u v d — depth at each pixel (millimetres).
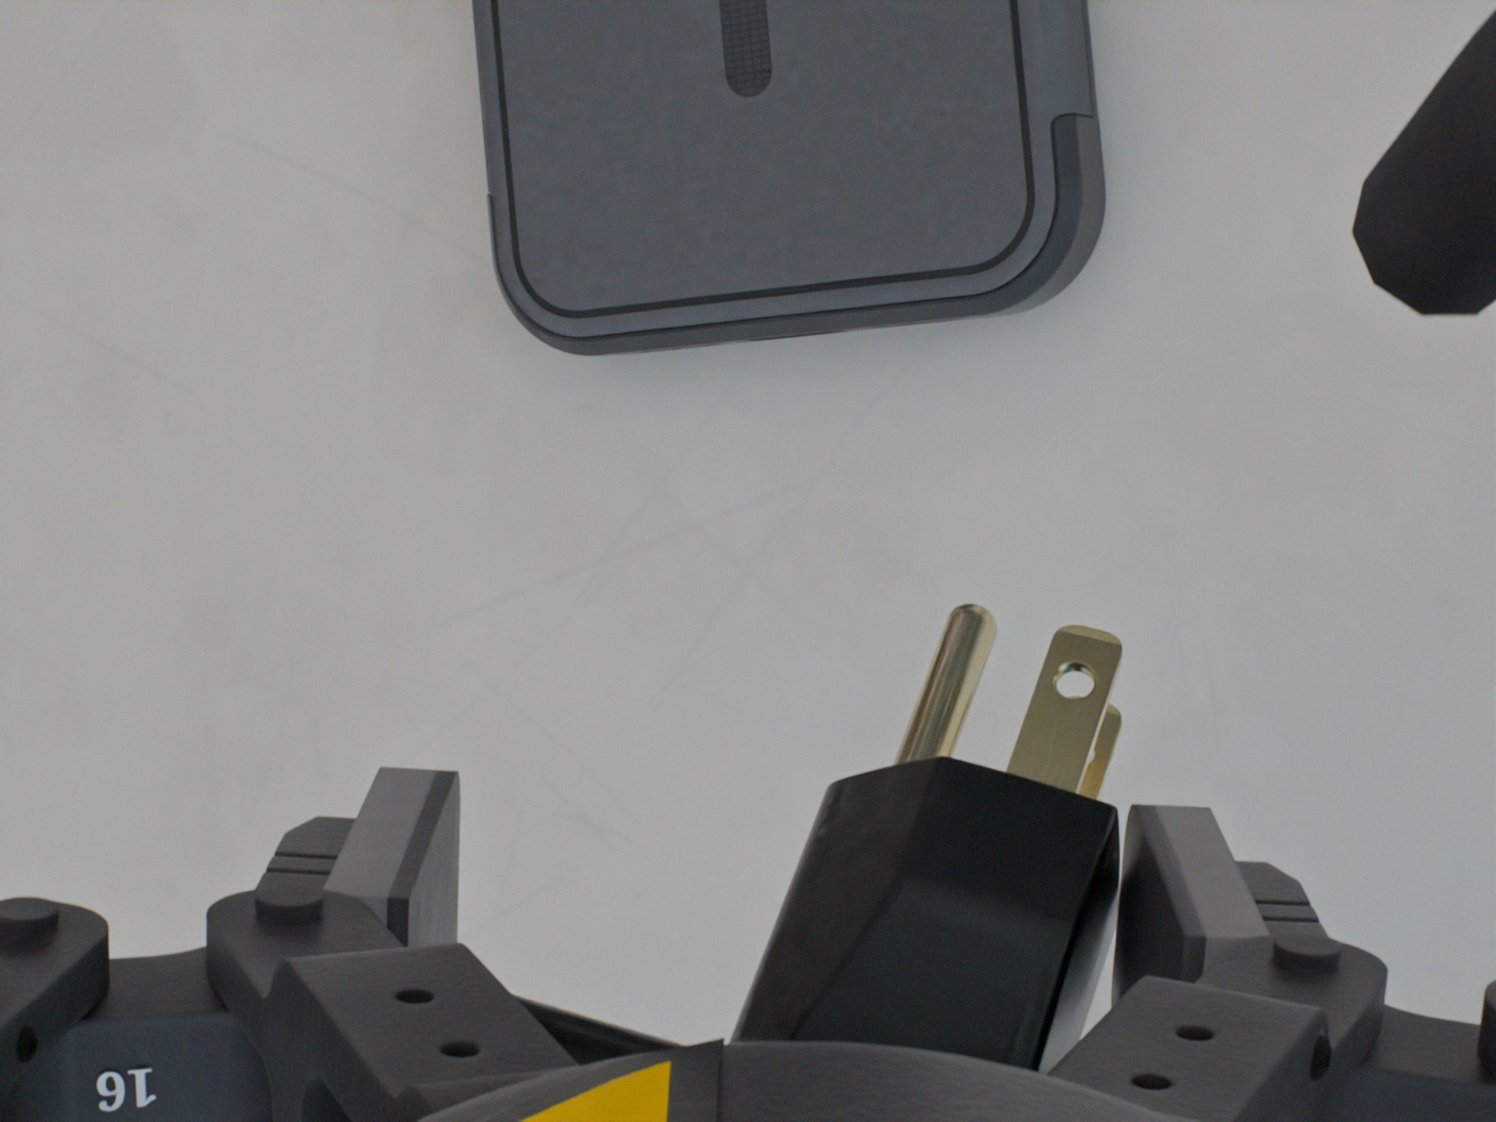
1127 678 337
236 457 390
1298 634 327
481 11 355
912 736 257
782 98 337
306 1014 181
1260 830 331
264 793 392
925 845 238
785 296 339
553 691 371
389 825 232
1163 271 331
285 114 382
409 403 377
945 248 330
